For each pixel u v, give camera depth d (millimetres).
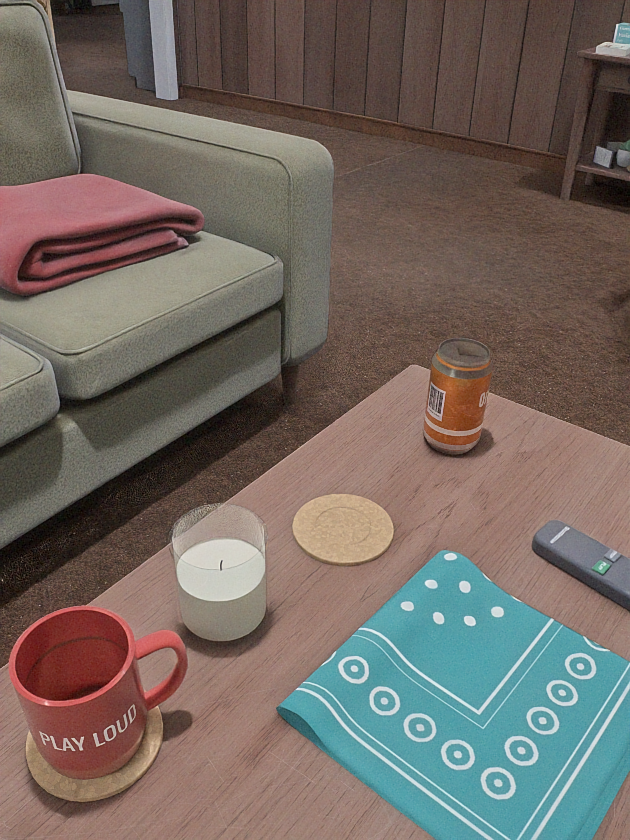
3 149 1459
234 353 1406
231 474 1508
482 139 3550
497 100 3427
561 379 1852
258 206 1397
